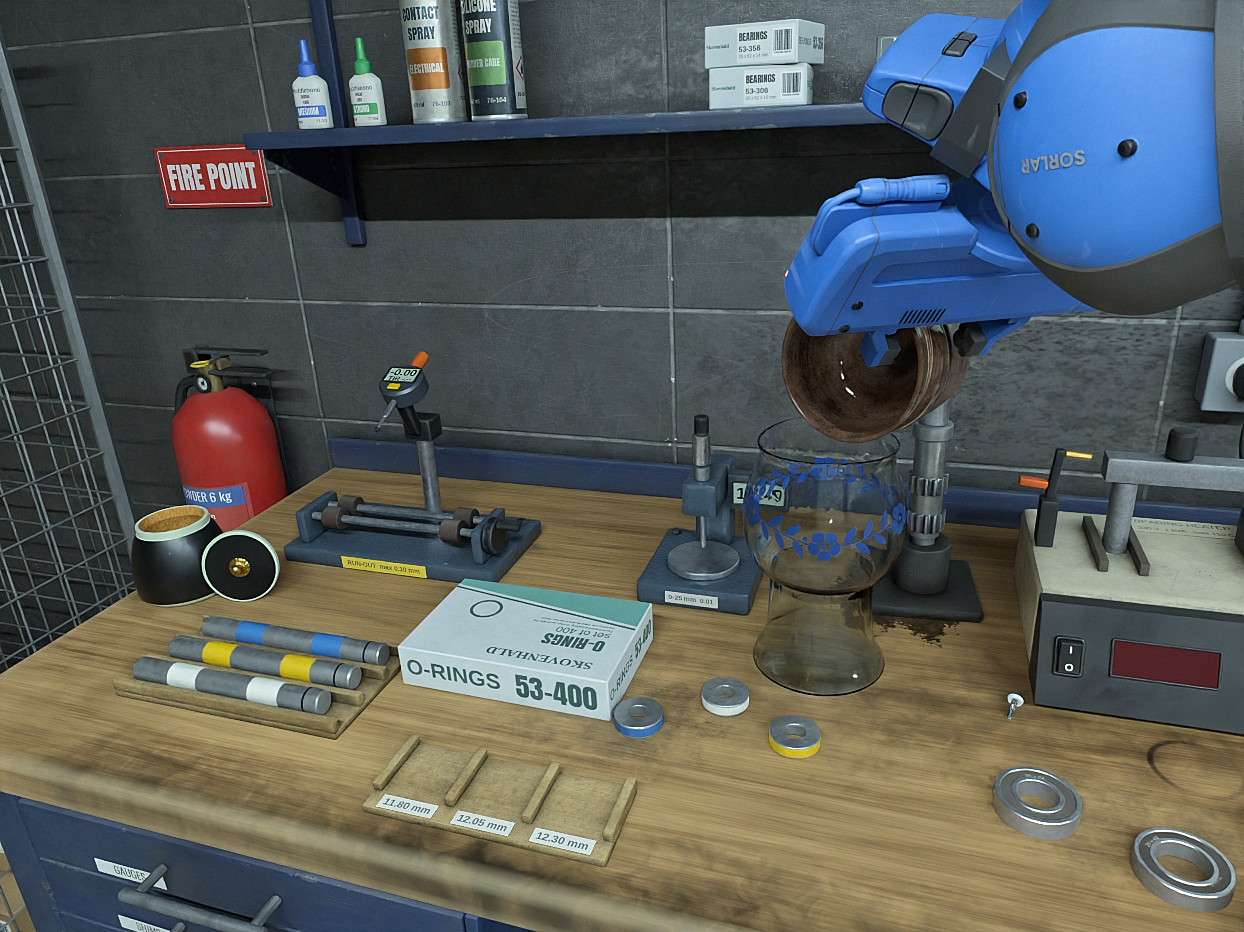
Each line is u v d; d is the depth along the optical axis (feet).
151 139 4.398
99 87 4.383
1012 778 2.263
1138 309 0.851
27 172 3.914
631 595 3.310
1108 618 2.509
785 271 3.653
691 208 3.680
